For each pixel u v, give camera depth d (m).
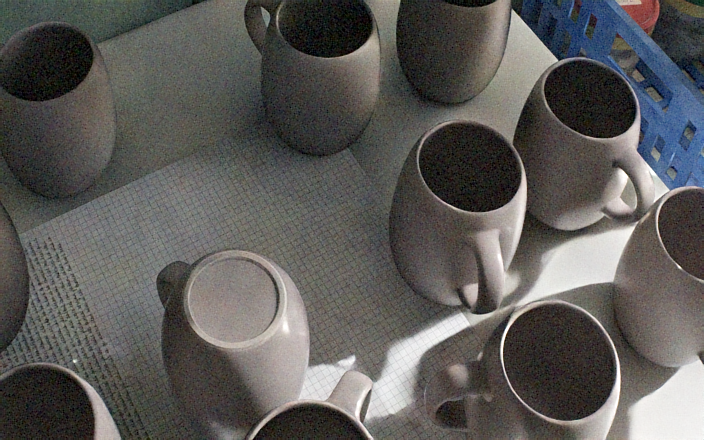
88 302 0.670
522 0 1.299
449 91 0.776
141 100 0.781
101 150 0.690
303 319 0.578
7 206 0.711
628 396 0.664
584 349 0.608
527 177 0.707
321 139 0.725
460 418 0.594
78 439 0.595
